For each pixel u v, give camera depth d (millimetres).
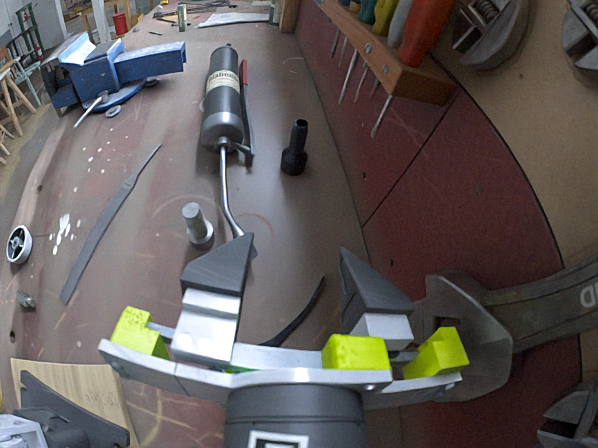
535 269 94
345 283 140
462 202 152
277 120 393
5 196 1013
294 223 310
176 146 340
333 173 356
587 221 60
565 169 71
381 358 82
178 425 180
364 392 74
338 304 271
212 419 191
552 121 73
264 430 57
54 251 232
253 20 611
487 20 80
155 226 279
